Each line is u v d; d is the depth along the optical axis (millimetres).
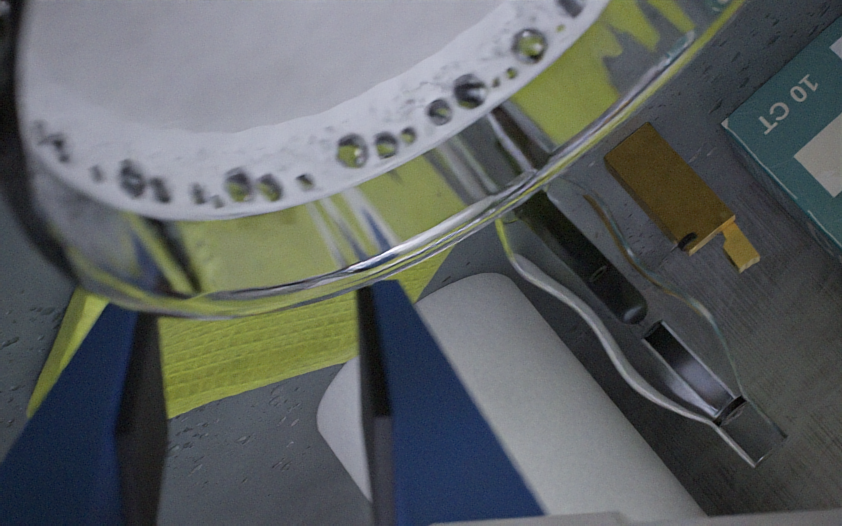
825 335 648
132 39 106
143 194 114
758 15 519
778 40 551
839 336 646
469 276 538
